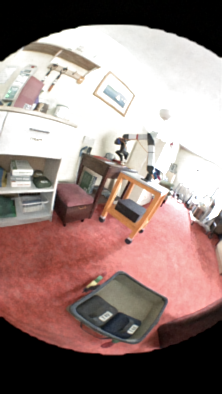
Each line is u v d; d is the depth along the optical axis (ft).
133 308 0.800
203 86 1.875
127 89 3.148
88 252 2.350
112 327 0.384
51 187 2.431
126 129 4.626
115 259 2.411
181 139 10.764
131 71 2.518
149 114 5.094
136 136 3.040
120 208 3.402
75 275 1.617
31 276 1.115
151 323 0.397
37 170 2.521
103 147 4.327
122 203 3.368
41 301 0.726
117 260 2.396
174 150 12.230
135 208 3.366
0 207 1.734
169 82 2.991
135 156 5.774
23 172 1.748
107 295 0.985
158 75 2.769
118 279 1.258
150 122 5.587
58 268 1.606
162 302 0.772
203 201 10.825
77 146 3.469
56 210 2.885
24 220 2.080
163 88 3.780
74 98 2.301
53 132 1.649
